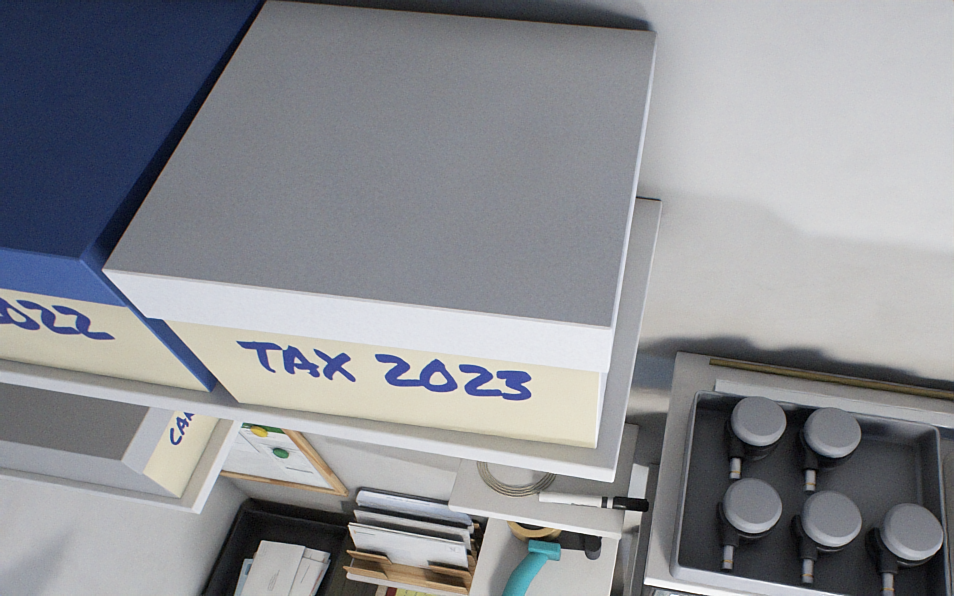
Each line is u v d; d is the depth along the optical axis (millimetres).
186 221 306
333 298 286
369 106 342
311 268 293
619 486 756
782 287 541
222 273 292
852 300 539
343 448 1040
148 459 696
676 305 585
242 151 327
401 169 320
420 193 313
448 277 290
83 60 361
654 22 371
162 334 359
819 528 509
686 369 633
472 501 749
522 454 390
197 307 309
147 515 1097
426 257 295
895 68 369
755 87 394
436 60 358
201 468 782
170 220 307
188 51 364
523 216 306
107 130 335
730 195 468
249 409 405
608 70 353
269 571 1328
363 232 302
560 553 950
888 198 446
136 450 677
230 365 364
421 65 356
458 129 333
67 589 959
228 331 332
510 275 290
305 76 353
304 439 1024
